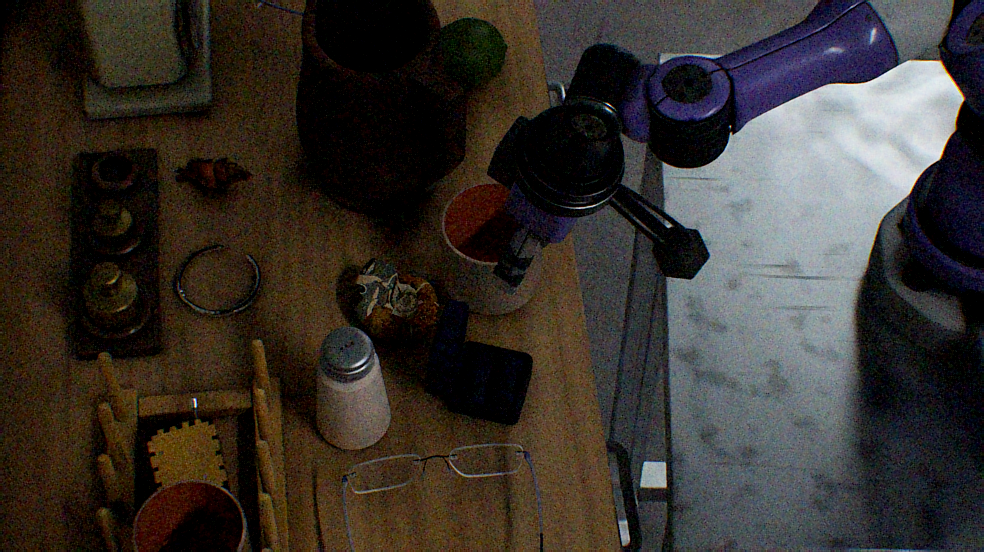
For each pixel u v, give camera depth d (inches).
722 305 58.89
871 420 56.67
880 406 56.95
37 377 57.91
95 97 63.19
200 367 58.20
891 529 54.65
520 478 56.23
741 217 60.80
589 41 110.55
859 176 61.80
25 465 56.21
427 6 57.49
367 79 55.96
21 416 57.14
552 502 55.80
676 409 56.77
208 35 65.05
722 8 112.16
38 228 61.03
